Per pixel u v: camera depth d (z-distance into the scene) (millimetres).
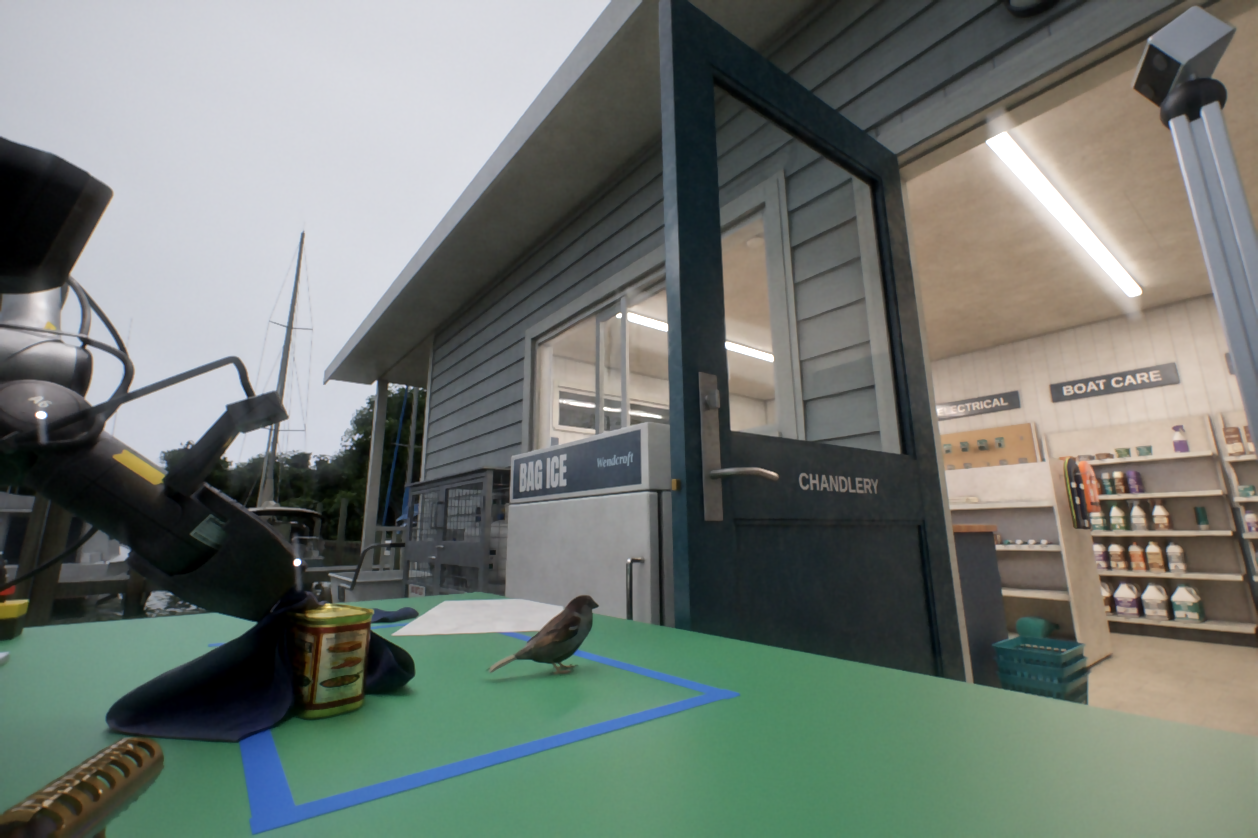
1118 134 2839
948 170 3110
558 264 3571
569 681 576
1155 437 4949
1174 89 319
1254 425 277
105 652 746
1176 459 4809
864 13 1944
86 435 454
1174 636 4442
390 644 557
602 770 360
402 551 7012
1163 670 3478
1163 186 3276
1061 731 420
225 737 419
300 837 284
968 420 6216
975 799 316
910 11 1802
